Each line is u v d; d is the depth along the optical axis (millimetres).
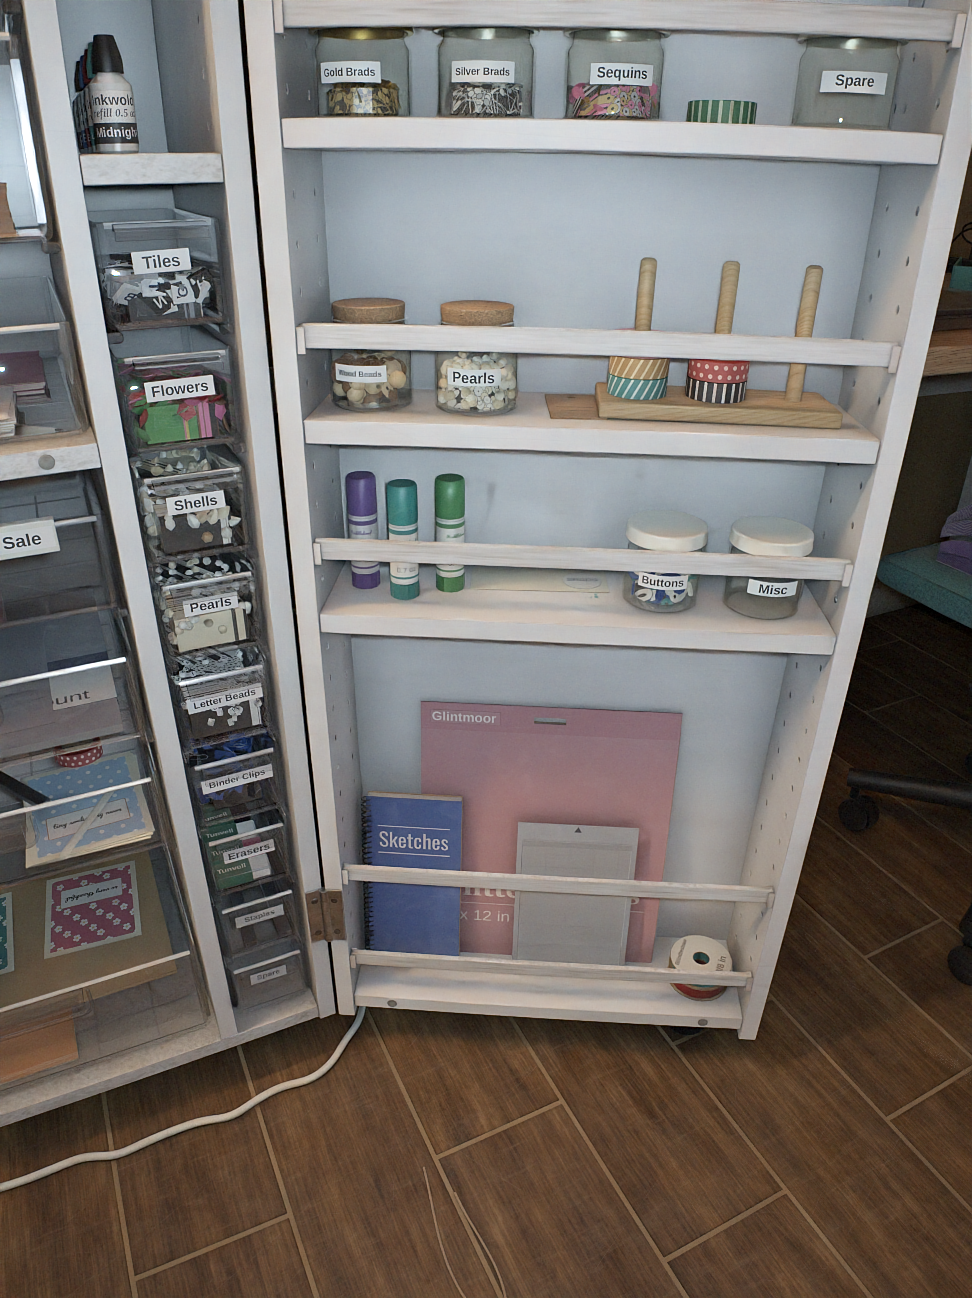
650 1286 785
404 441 650
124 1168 874
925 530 1965
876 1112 937
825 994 1078
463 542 749
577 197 661
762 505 769
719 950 972
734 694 864
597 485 771
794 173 642
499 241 680
